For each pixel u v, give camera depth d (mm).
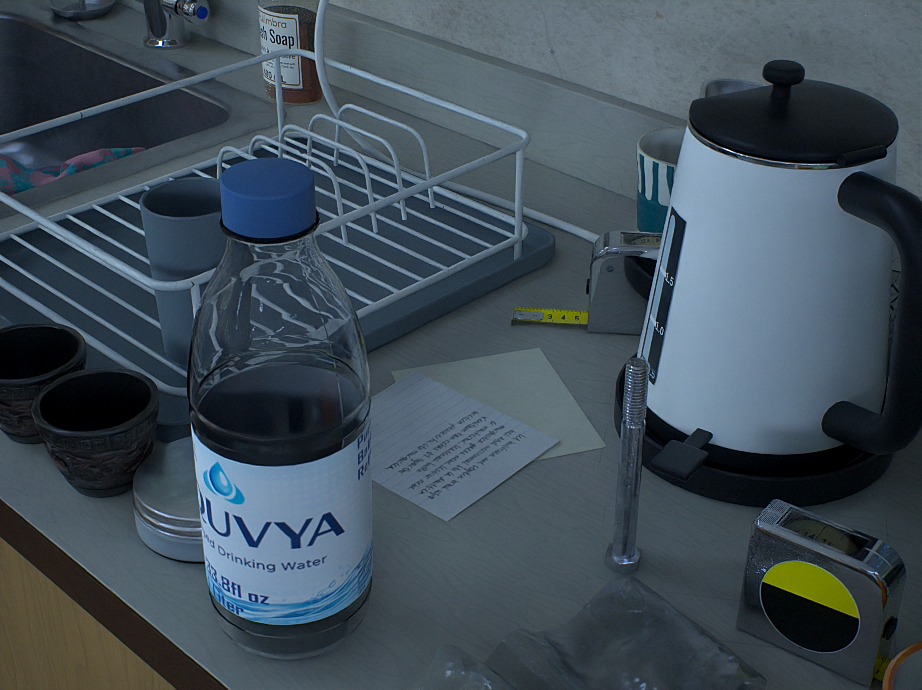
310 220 619
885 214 731
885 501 843
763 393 813
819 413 819
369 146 1239
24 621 994
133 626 766
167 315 908
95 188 1230
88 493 844
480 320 1031
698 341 820
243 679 716
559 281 1082
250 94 1417
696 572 788
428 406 930
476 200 1208
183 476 811
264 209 602
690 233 806
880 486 856
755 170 763
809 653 722
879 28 1001
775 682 714
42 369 924
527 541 811
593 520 828
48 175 1514
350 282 1073
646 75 1168
